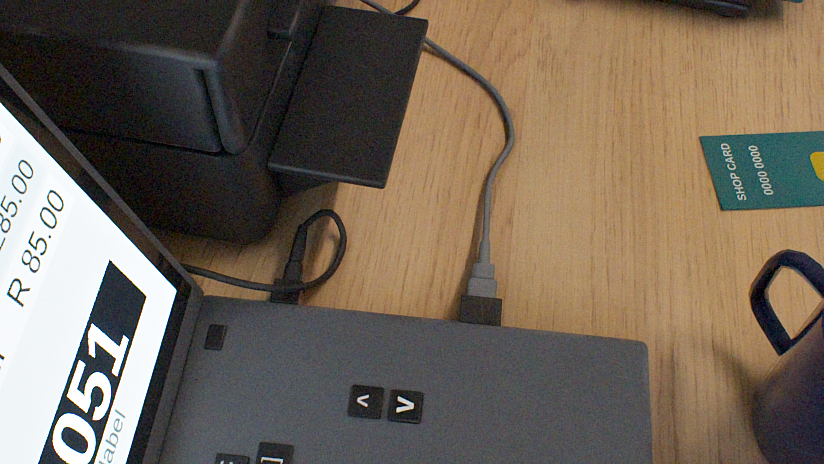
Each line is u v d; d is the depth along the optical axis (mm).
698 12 592
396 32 499
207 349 435
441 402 420
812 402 368
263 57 413
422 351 435
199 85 375
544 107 545
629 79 558
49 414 333
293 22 413
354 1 596
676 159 523
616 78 559
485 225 485
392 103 470
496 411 418
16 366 318
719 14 590
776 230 496
